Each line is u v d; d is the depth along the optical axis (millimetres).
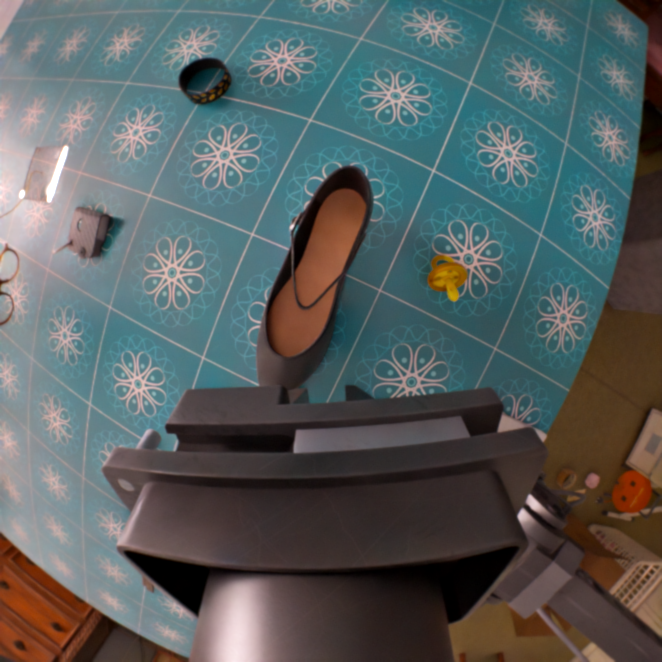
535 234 324
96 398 379
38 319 369
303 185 330
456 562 81
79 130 325
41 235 350
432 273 311
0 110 317
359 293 344
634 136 286
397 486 60
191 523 54
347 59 303
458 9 277
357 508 56
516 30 275
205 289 351
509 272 332
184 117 321
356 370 356
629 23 243
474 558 68
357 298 345
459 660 1282
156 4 288
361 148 321
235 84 313
